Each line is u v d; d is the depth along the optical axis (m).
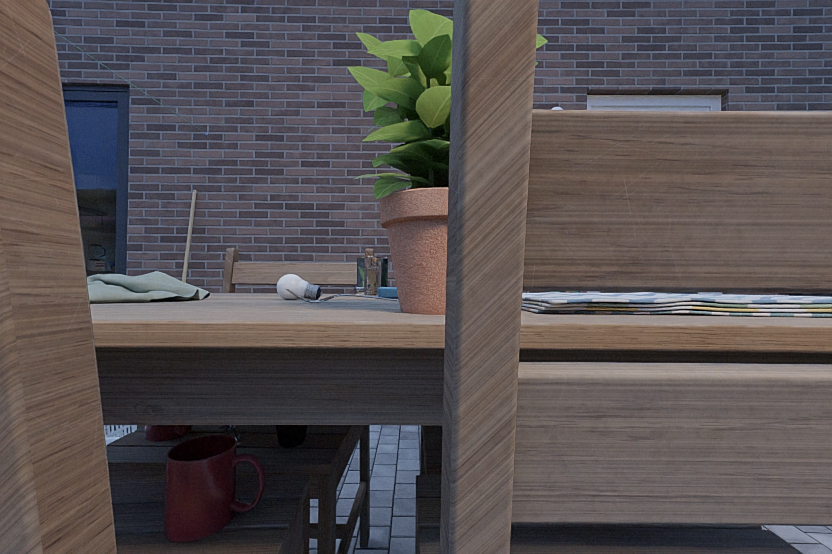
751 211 0.140
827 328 0.272
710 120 0.135
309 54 2.699
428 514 0.511
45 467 0.145
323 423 0.320
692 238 0.141
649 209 0.139
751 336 0.272
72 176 0.156
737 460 0.155
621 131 0.135
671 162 0.137
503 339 0.131
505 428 0.135
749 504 0.158
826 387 0.151
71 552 0.158
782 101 2.711
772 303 0.374
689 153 0.137
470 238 0.125
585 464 0.154
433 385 0.321
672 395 0.150
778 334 0.272
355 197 2.679
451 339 0.141
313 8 2.706
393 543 1.101
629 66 2.711
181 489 0.457
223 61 2.694
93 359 0.167
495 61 0.118
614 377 0.149
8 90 0.131
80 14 2.695
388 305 0.476
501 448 0.136
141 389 0.320
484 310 0.129
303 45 2.700
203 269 2.661
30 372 0.139
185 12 2.700
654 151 0.136
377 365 0.321
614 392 0.150
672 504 0.157
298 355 0.321
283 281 0.603
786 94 2.712
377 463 1.587
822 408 0.152
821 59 2.719
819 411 0.153
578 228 0.140
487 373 0.132
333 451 0.700
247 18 2.702
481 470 0.138
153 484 0.586
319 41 2.702
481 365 0.132
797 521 0.160
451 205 0.145
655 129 0.135
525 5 0.116
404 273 0.339
